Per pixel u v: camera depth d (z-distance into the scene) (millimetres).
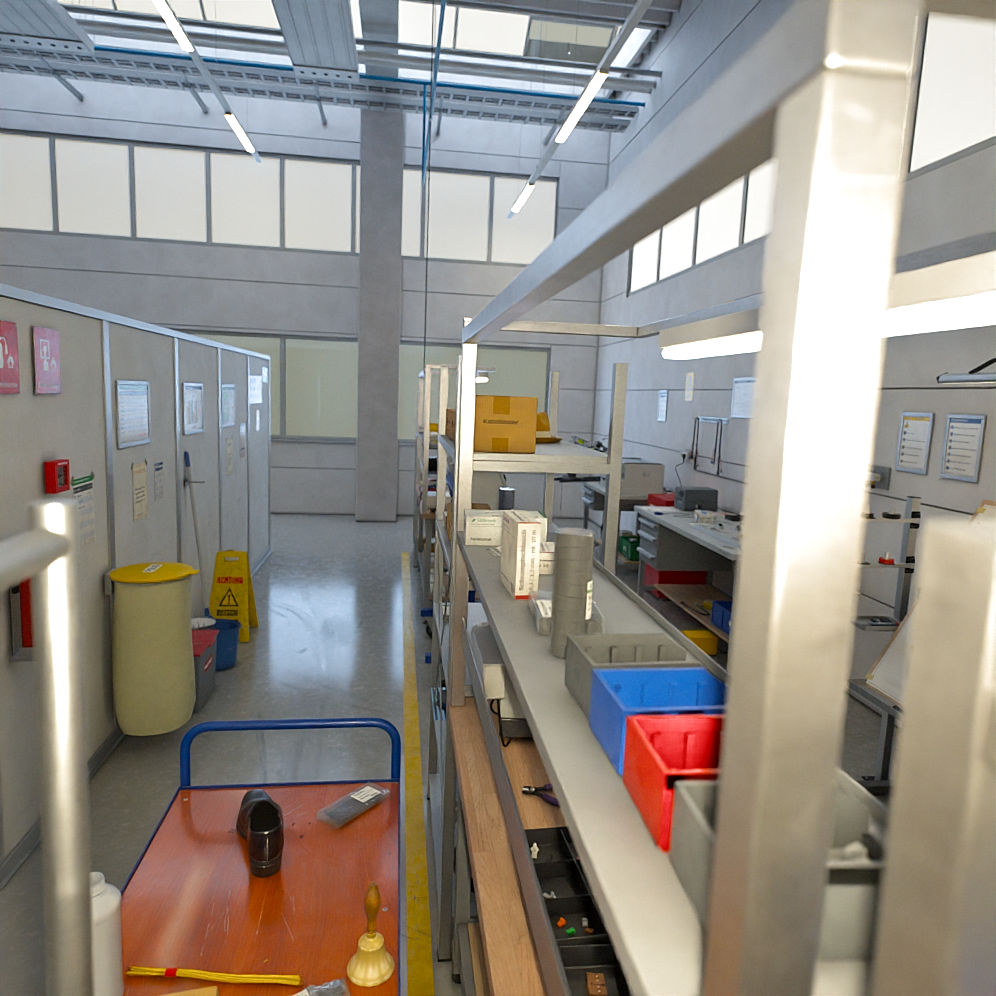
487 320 1433
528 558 1373
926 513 3960
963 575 265
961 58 3867
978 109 3742
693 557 5921
